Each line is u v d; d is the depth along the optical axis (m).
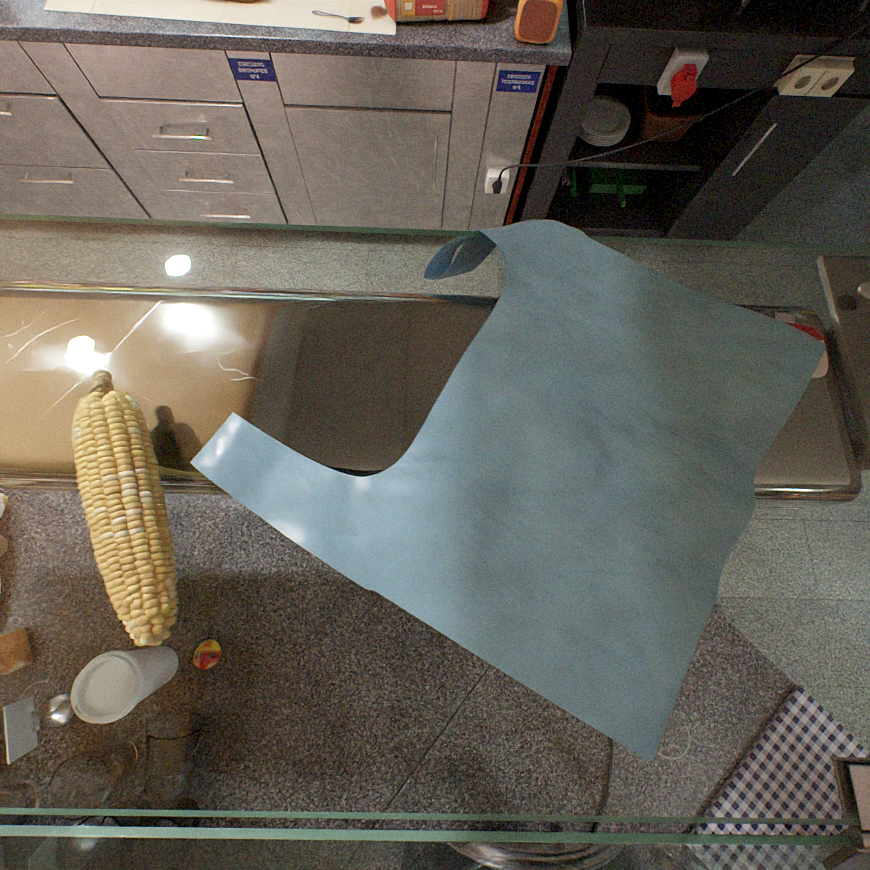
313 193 1.798
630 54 1.302
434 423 0.345
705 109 1.631
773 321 0.362
